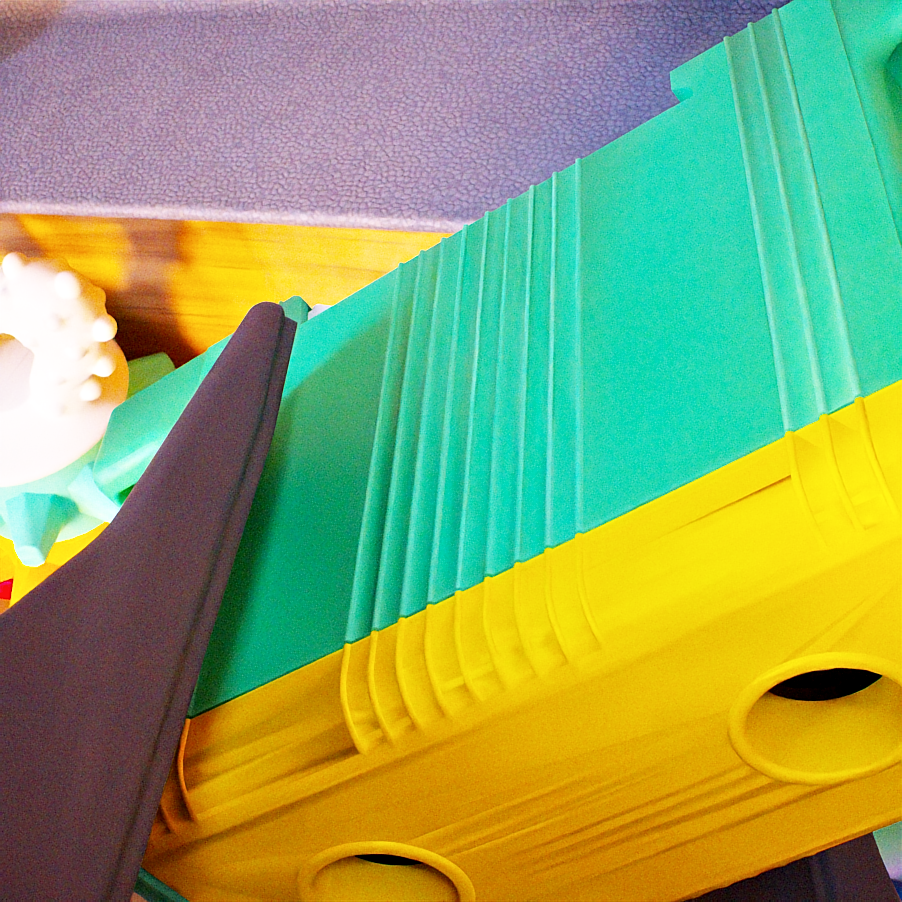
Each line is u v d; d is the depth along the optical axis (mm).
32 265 297
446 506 98
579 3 231
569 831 94
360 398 114
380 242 302
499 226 118
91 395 319
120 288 348
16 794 70
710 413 88
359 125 226
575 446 94
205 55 253
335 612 98
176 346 356
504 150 212
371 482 105
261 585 105
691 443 87
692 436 88
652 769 90
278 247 315
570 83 218
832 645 83
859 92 100
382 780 92
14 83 268
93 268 347
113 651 80
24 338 301
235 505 94
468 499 97
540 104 217
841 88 101
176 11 266
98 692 77
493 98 221
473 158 213
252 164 227
